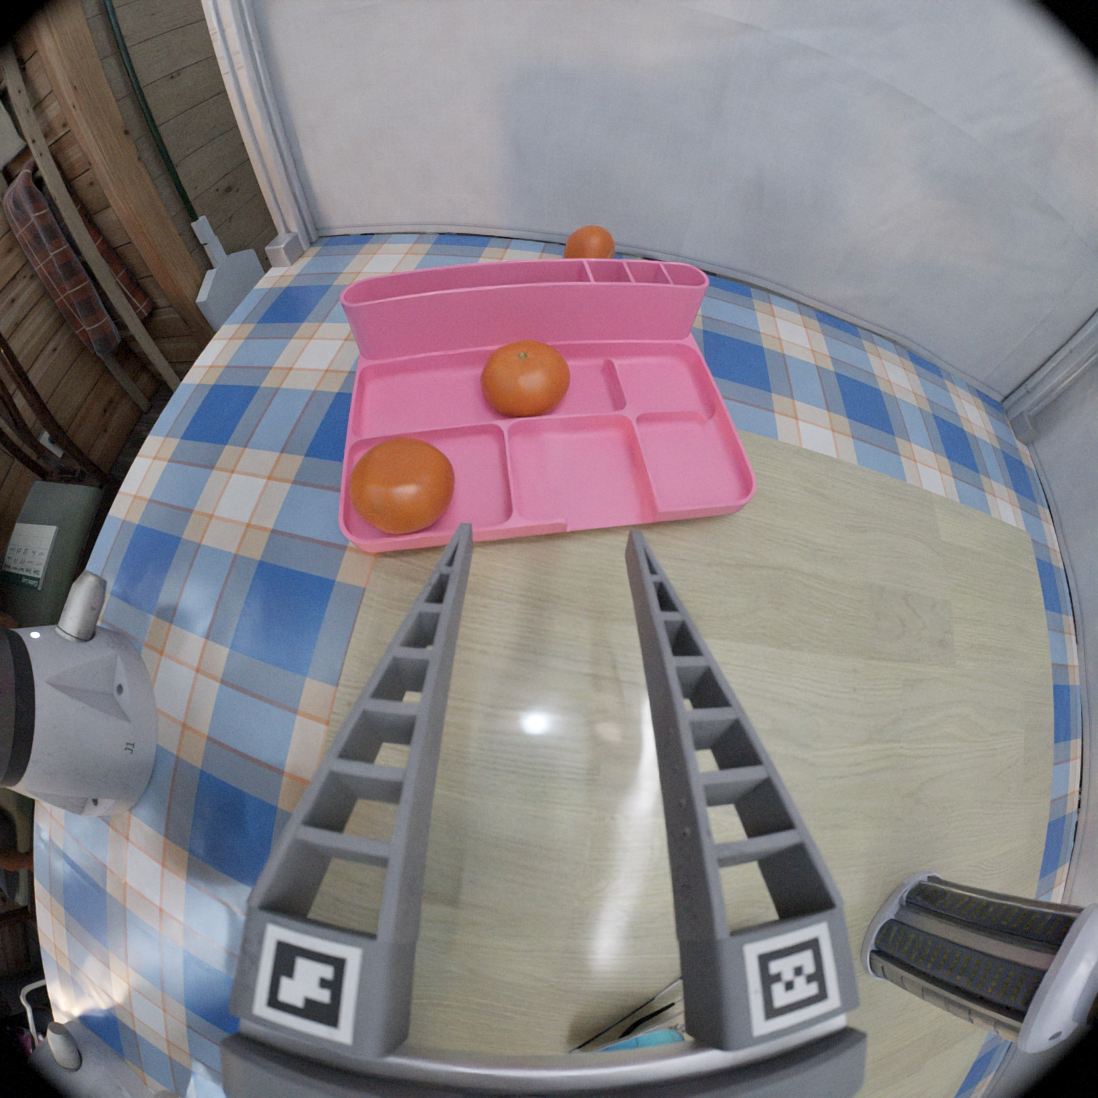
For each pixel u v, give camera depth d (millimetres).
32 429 759
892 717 201
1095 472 213
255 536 231
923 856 163
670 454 248
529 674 209
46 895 106
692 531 243
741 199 277
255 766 180
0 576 479
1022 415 304
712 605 226
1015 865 145
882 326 339
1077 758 173
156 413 1270
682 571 233
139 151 491
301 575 223
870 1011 117
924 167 176
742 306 336
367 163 289
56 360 786
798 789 187
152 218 641
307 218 334
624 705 204
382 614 217
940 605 230
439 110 242
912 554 245
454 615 116
